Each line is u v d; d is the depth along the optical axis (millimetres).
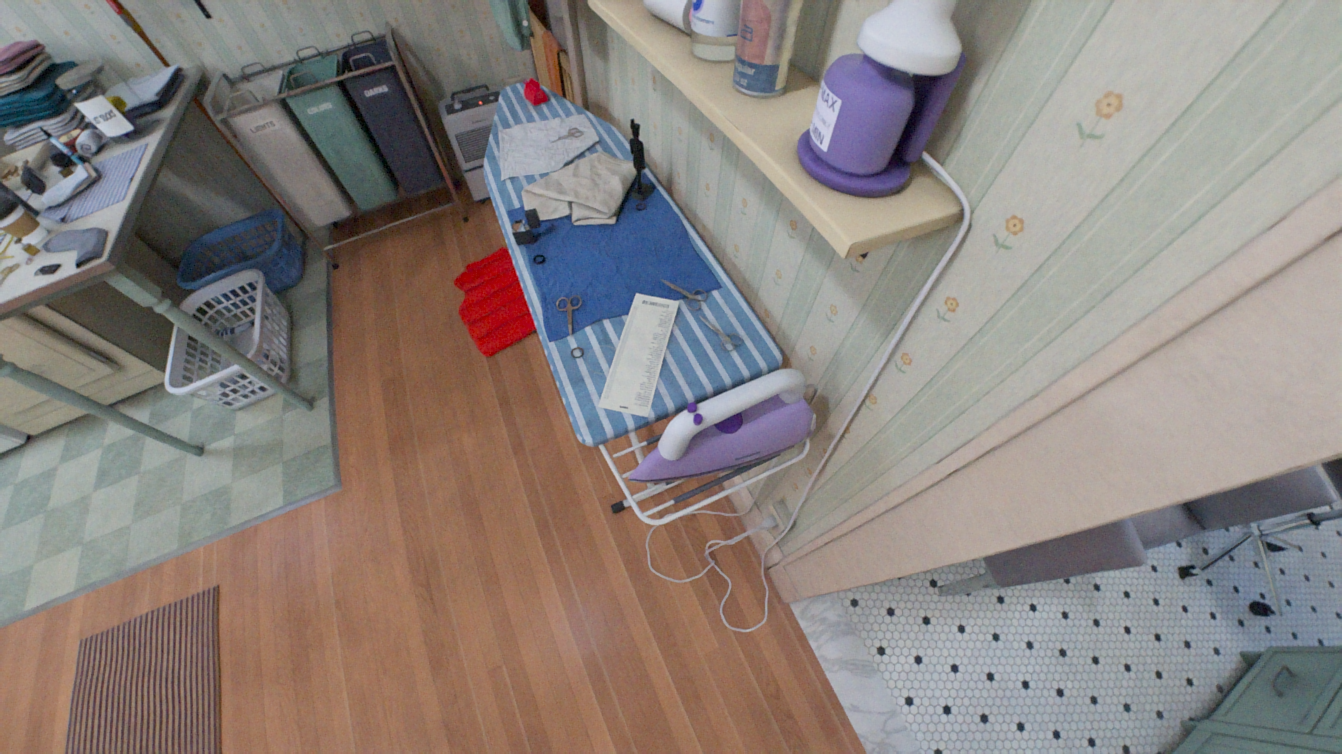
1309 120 157
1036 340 342
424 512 1446
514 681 1203
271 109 1407
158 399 1659
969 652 1225
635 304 762
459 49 1819
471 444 1571
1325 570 1285
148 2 1212
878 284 505
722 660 1238
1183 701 1117
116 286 933
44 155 1099
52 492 1439
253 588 1301
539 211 881
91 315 1377
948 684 1185
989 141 315
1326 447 179
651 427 1607
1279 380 191
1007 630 1251
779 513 1051
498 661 1229
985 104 305
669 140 897
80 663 1144
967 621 1270
